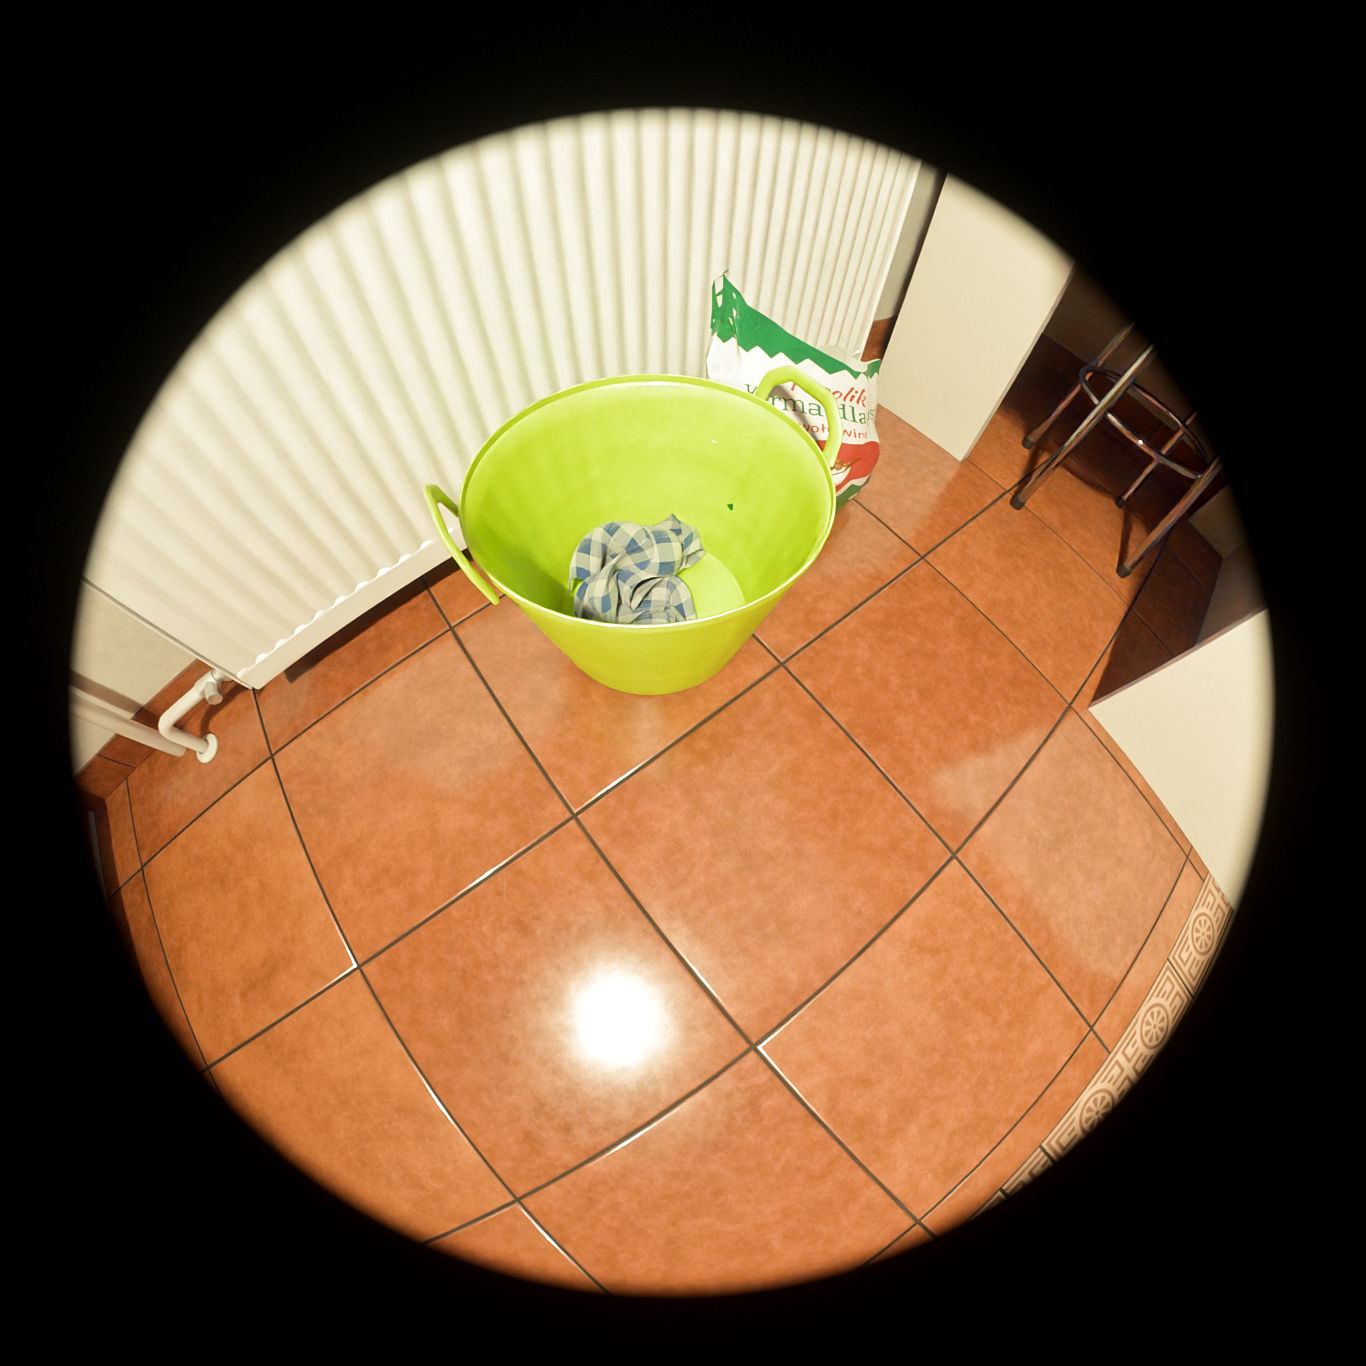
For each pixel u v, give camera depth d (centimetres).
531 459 48.7
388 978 44.4
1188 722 43.5
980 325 57.1
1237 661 34.5
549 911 48.1
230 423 28.0
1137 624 64.2
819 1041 42.7
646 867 50.2
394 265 27.2
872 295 62.2
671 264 42.1
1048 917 46.7
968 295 54.9
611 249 36.7
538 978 45.3
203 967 42.4
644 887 49.3
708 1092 40.7
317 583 46.8
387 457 41.3
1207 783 43.6
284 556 41.0
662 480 58.9
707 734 56.2
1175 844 49.2
